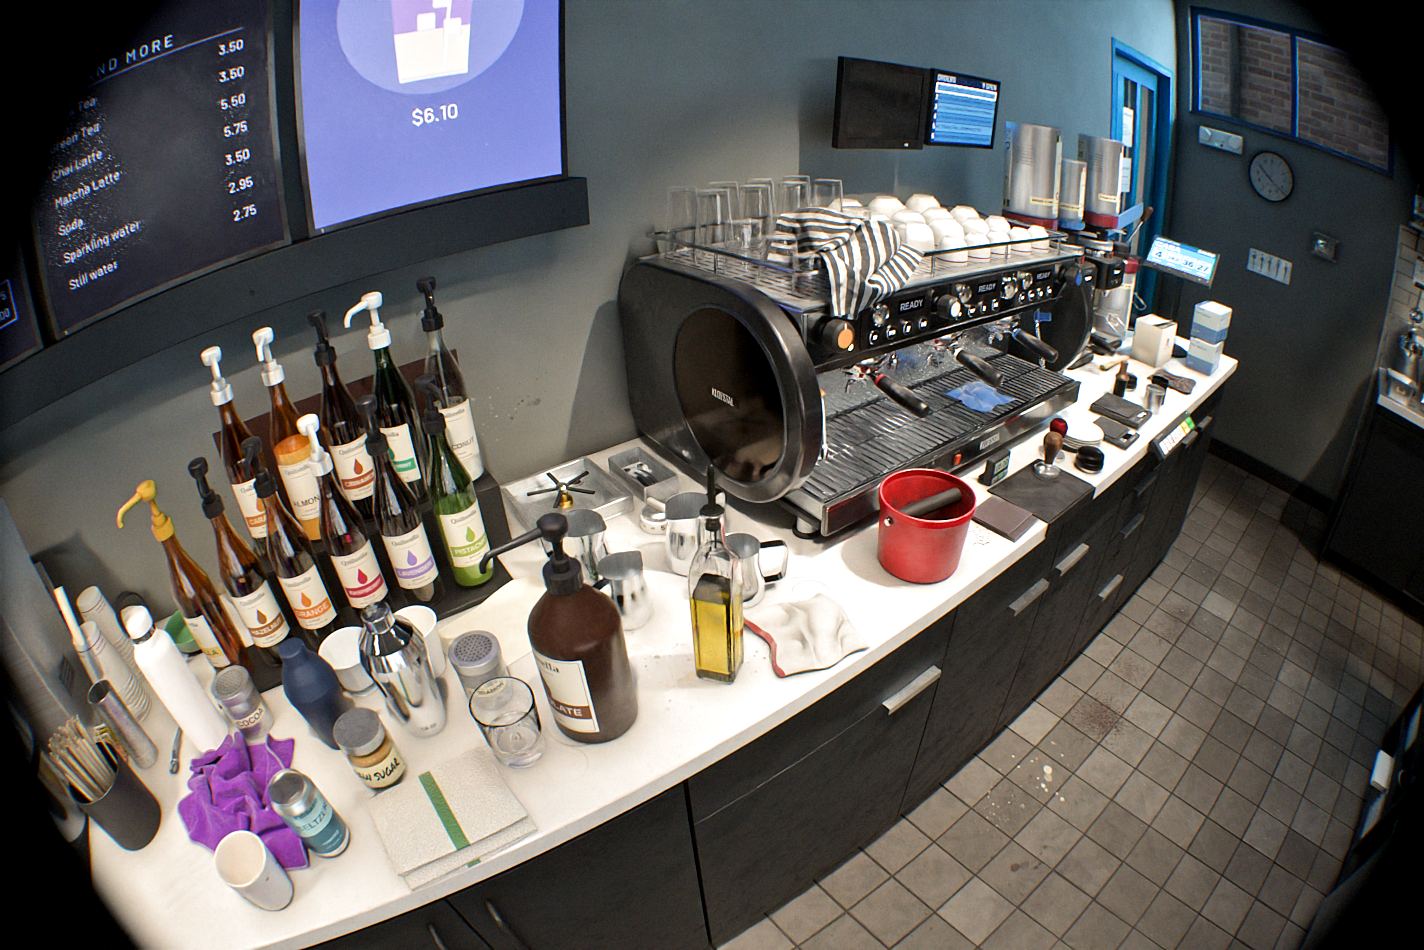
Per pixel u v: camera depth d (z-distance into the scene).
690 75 1.215
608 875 0.871
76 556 0.797
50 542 0.748
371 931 0.629
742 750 0.923
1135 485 1.643
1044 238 1.318
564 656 0.730
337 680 0.754
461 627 1.004
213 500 0.751
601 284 1.320
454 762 0.765
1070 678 2.015
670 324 1.196
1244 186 2.545
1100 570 1.733
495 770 0.762
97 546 0.828
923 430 1.308
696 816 0.934
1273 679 1.836
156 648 0.641
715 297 1.058
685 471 1.400
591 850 0.817
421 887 0.612
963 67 1.643
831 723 1.053
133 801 0.547
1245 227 2.642
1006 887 1.404
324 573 0.973
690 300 1.118
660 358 1.266
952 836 1.568
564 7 0.907
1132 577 2.100
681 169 1.308
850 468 1.190
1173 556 2.521
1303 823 1.296
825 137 1.482
